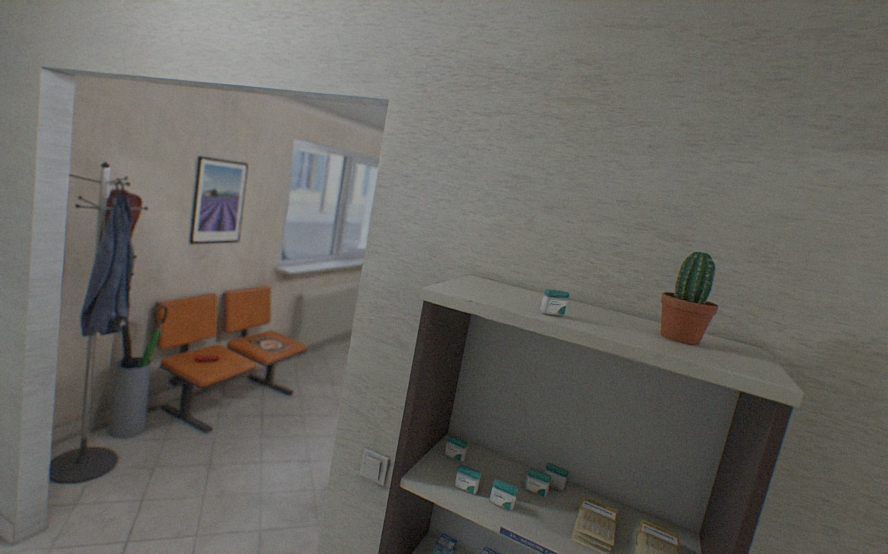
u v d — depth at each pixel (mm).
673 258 958
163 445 3048
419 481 968
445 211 1164
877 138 814
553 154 1047
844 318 847
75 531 2289
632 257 990
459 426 1170
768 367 762
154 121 3011
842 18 825
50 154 1953
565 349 1049
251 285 4064
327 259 4952
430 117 1168
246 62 1411
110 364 3106
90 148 2718
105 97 2729
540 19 1043
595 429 1032
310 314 4673
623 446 1009
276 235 4198
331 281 5083
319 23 1292
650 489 991
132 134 2909
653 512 991
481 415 1143
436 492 943
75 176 2435
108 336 3053
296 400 3925
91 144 2718
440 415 1105
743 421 839
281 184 4116
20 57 1921
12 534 2147
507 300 924
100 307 2467
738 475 789
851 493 857
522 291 1045
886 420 830
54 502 2441
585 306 1000
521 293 1020
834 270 849
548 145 1050
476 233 1133
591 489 1042
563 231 1047
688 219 943
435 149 1167
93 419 3076
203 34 1480
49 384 2144
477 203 1128
